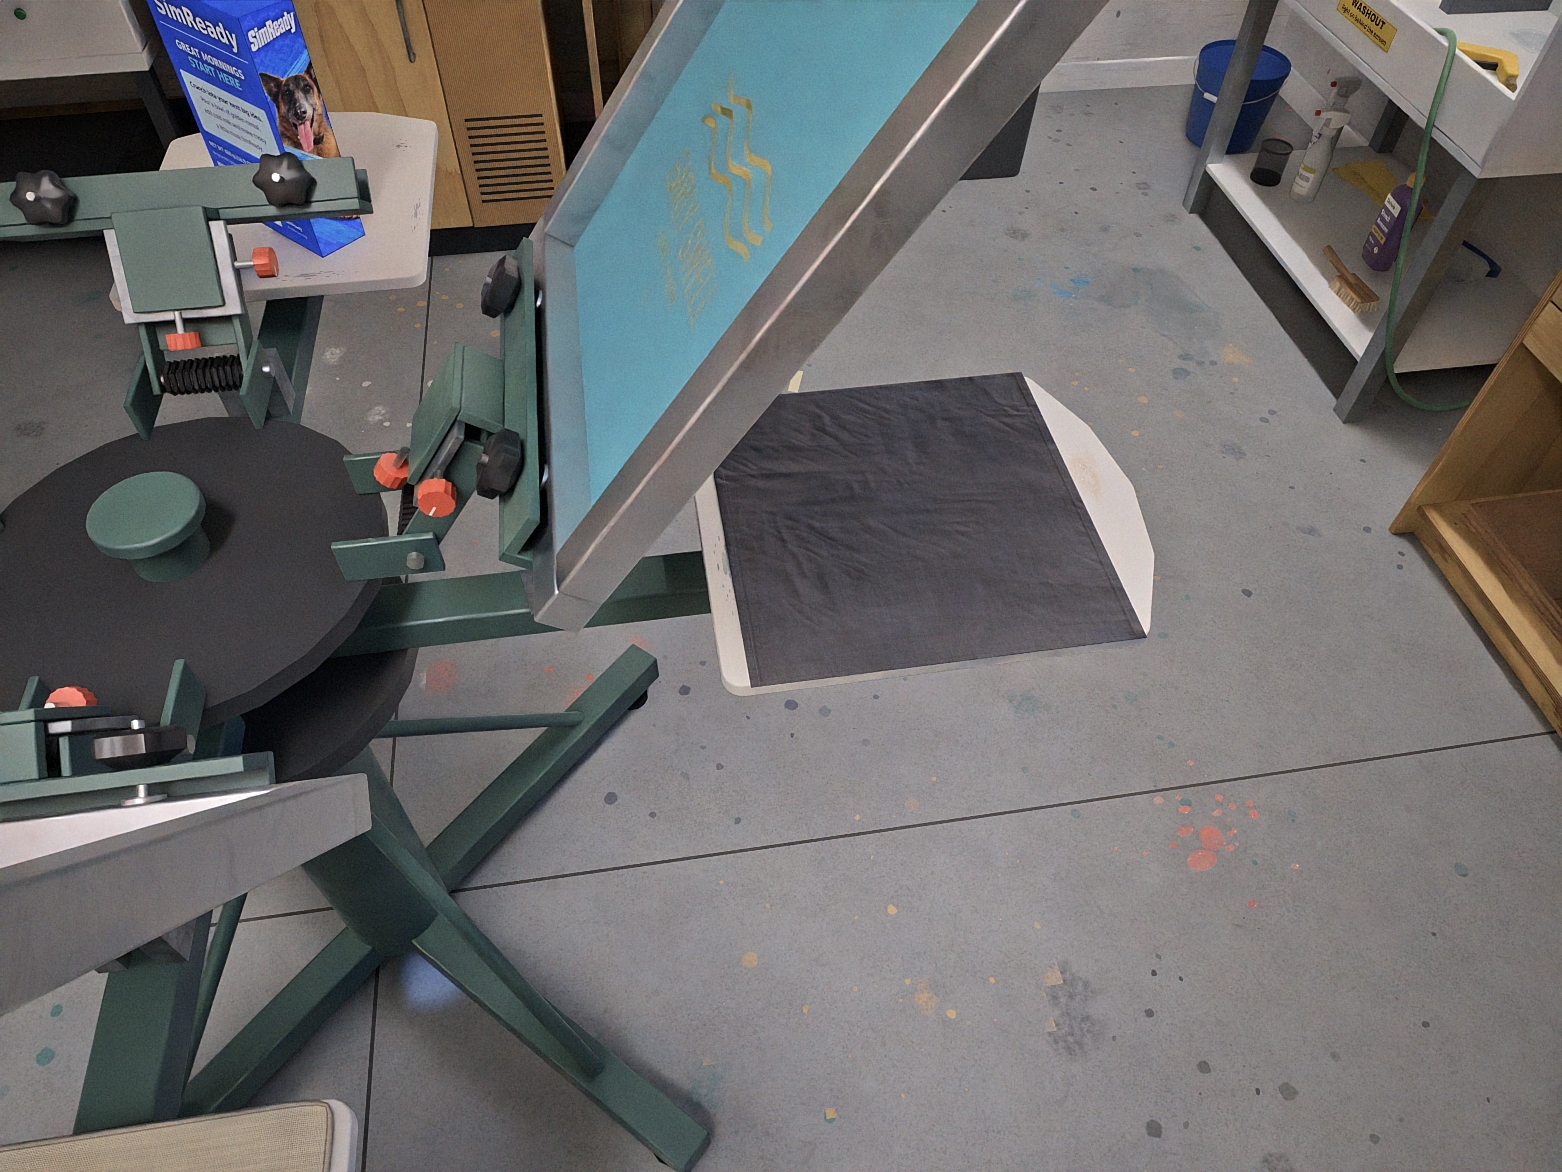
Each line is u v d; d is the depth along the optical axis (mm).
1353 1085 1590
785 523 1128
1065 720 1995
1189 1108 1568
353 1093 1564
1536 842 1848
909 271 2906
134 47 2362
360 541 972
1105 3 507
